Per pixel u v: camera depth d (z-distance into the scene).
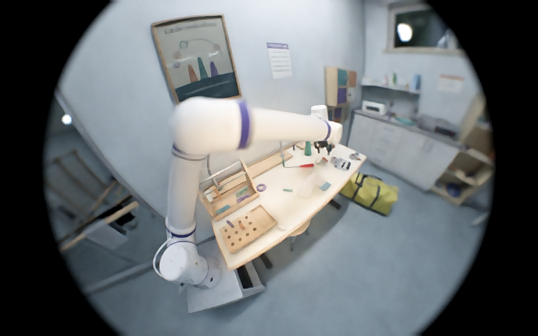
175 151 0.304
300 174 0.844
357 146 1.863
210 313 0.571
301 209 0.621
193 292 0.375
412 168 1.075
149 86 0.398
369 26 0.868
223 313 0.581
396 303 0.358
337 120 1.468
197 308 0.311
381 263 0.661
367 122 1.502
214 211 0.684
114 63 0.230
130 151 0.464
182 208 0.371
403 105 1.131
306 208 0.619
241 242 0.492
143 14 0.188
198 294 0.370
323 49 0.847
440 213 0.675
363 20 0.861
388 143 1.319
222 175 0.938
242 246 0.486
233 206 0.700
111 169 0.399
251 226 0.557
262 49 0.624
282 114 0.320
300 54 0.774
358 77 1.387
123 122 0.383
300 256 0.966
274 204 0.681
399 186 1.229
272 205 0.678
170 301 0.598
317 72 0.955
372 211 1.116
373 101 1.336
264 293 0.727
